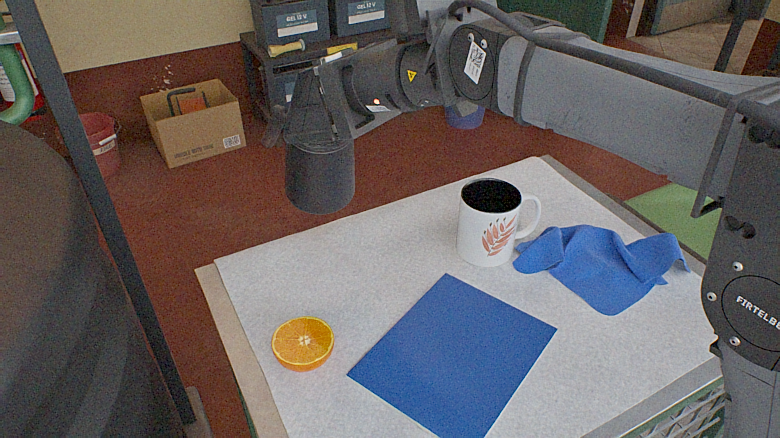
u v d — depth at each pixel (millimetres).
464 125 3044
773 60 3197
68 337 478
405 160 2822
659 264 752
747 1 2739
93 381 544
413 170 2752
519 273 778
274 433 594
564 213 883
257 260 791
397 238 835
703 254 1195
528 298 742
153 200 2557
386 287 757
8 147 594
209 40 2863
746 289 267
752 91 240
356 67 529
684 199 1347
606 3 2607
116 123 2872
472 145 2935
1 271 454
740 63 3759
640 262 767
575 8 2816
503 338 681
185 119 2666
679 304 734
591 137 340
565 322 710
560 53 350
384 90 506
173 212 2488
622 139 319
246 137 2994
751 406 304
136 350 647
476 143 2951
